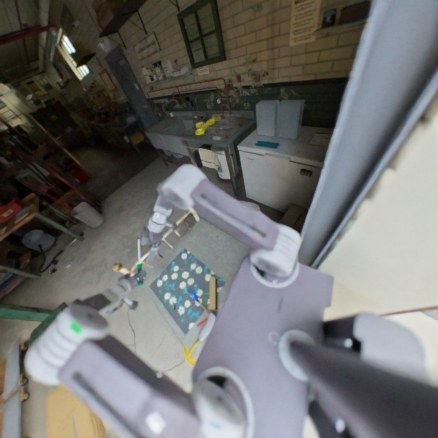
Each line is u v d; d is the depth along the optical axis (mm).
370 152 270
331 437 203
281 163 1410
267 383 322
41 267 2564
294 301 404
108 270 2134
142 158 4226
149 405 209
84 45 3223
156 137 2709
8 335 1906
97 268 2213
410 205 244
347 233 376
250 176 1837
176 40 1811
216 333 407
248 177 1875
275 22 1166
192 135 2104
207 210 363
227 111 2080
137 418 203
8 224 2094
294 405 292
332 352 147
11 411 1250
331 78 1192
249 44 1386
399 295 398
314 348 194
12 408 1262
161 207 547
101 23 2022
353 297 560
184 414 211
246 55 1468
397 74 191
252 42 1360
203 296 843
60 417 1197
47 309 1852
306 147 1298
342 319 290
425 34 159
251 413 300
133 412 206
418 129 184
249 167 1738
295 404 293
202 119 2408
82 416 1168
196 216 1207
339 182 349
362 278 453
